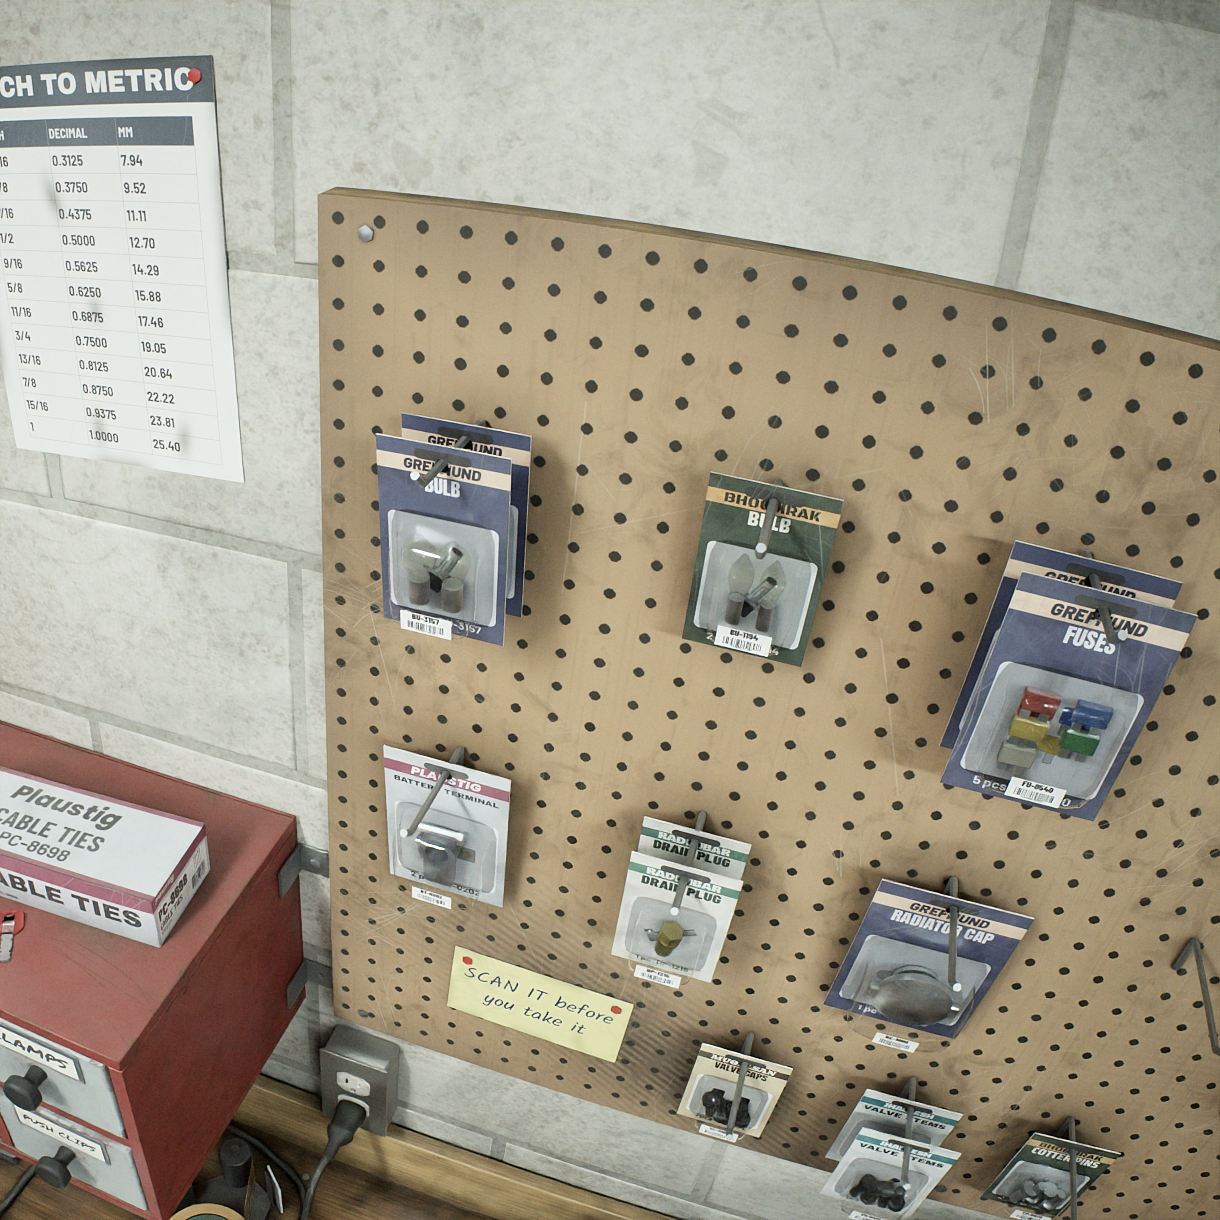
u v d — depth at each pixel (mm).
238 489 769
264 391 718
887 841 683
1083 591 482
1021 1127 767
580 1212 1053
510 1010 915
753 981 793
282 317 684
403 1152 1113
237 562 805
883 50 473
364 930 933
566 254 569
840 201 521
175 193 662
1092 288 490
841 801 682
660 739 712
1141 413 489
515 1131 1058
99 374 761
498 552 610
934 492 557
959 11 449
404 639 751
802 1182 937
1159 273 471
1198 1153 711
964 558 568
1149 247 467
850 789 674
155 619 869
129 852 813
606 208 572
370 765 826
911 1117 746
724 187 541
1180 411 480
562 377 608
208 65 608
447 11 544
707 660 668
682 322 565
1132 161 450
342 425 680
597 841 779
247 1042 939
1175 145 438
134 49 621
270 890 907
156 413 760
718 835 734
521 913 848
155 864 804
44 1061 763
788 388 561
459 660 742
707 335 563
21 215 713
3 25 641
